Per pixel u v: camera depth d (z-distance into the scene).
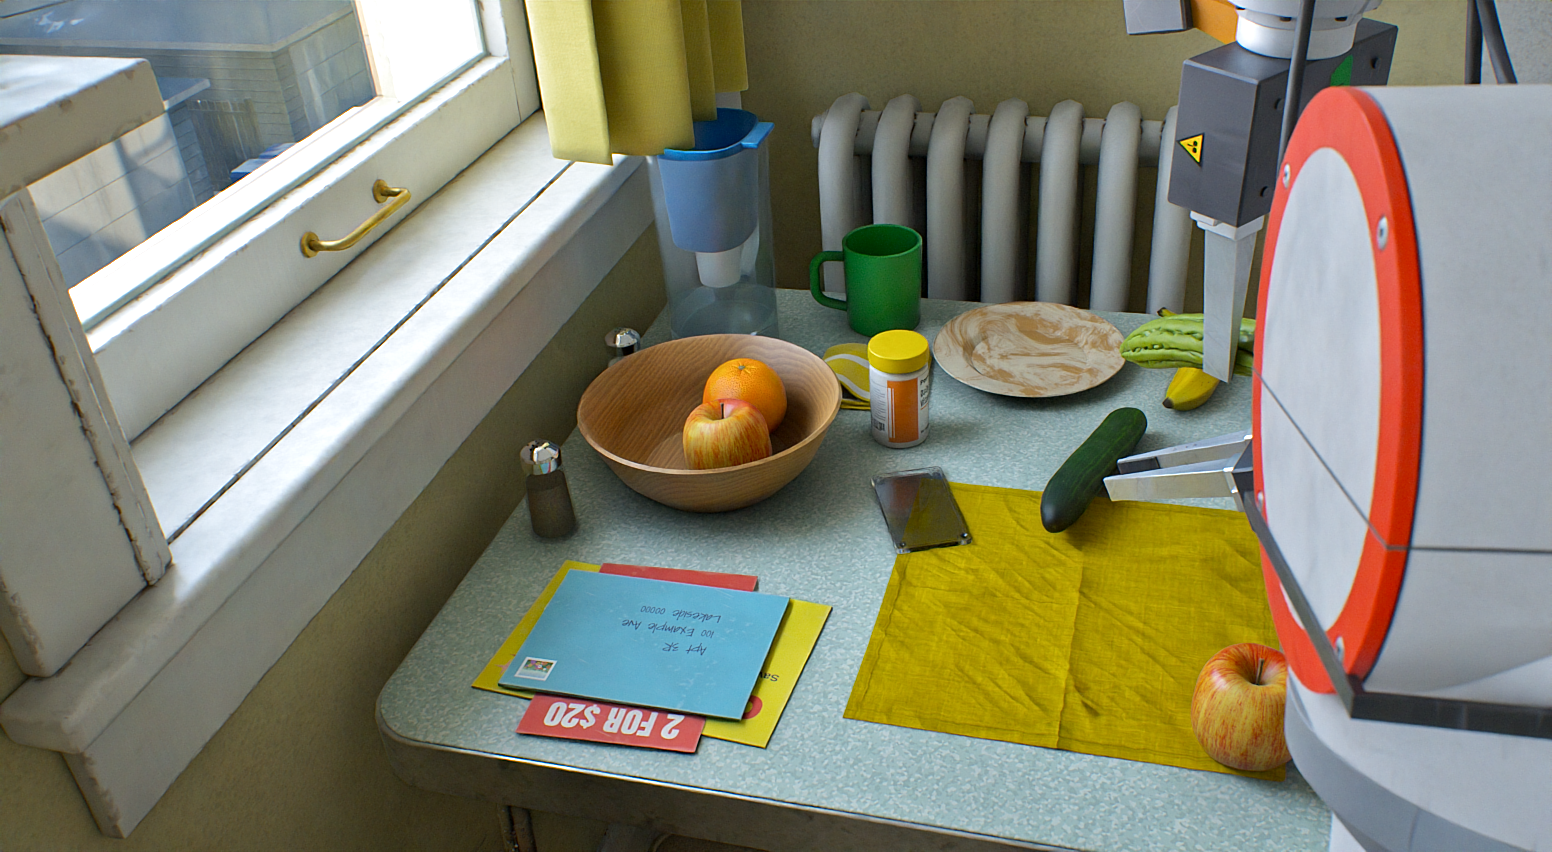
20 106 0.419
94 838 0.780
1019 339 1.368
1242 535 1.083
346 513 0.967
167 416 0.942
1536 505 0.206
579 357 1.378
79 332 0.709
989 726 0.922
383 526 1.016
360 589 1.025
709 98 1.278
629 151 1.224
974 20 1.557
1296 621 0.271
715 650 0.992
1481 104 0.229
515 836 1.069
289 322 1.053
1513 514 0.207
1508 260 0.207
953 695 0.949
